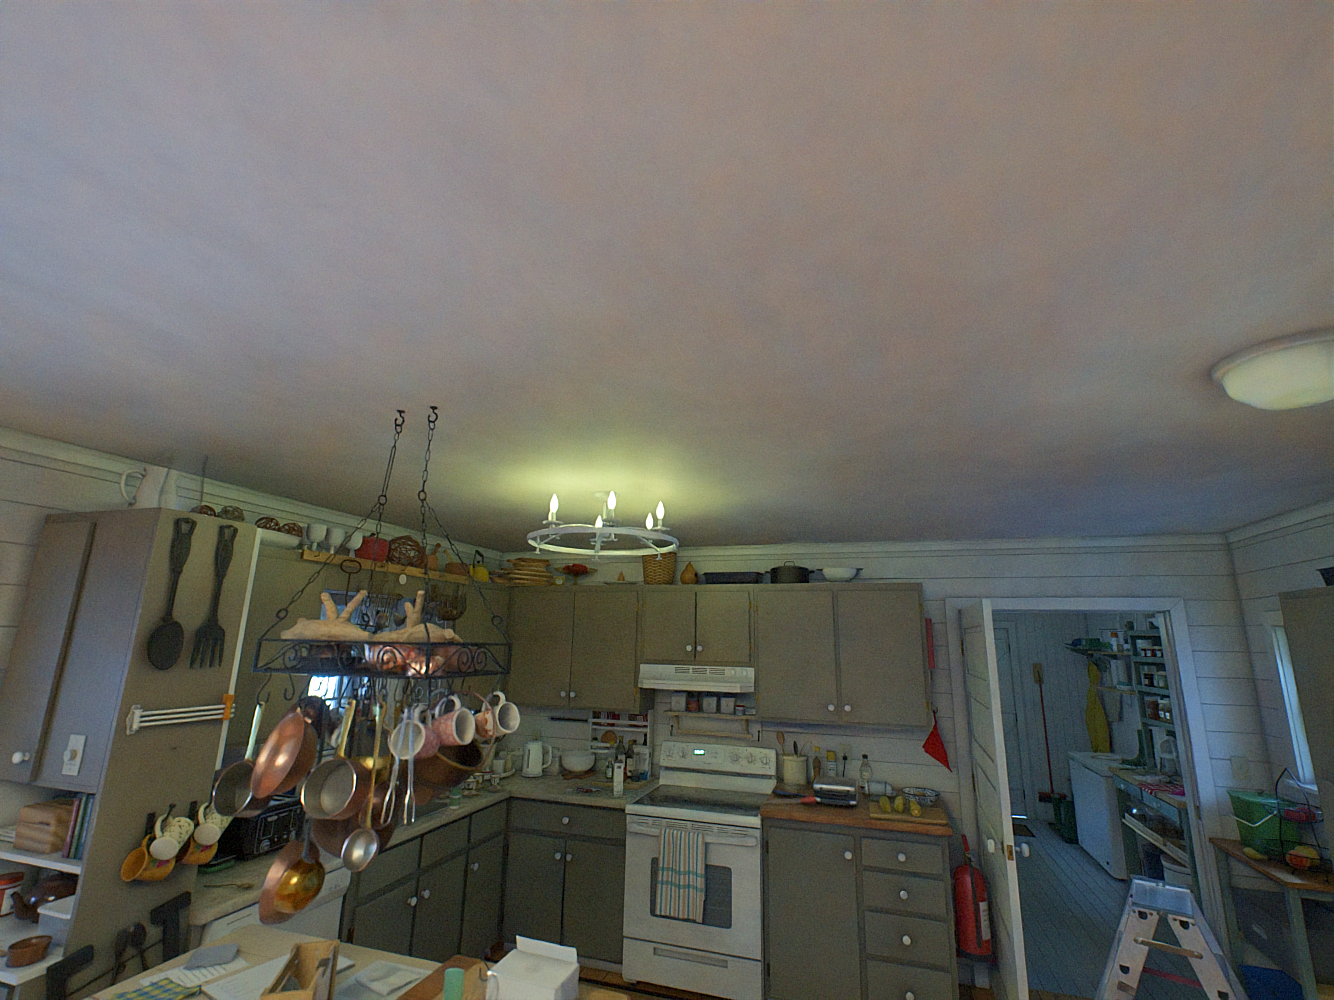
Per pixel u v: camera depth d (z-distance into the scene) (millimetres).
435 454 2293
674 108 782
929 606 3872
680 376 1574
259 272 1157
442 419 1922
